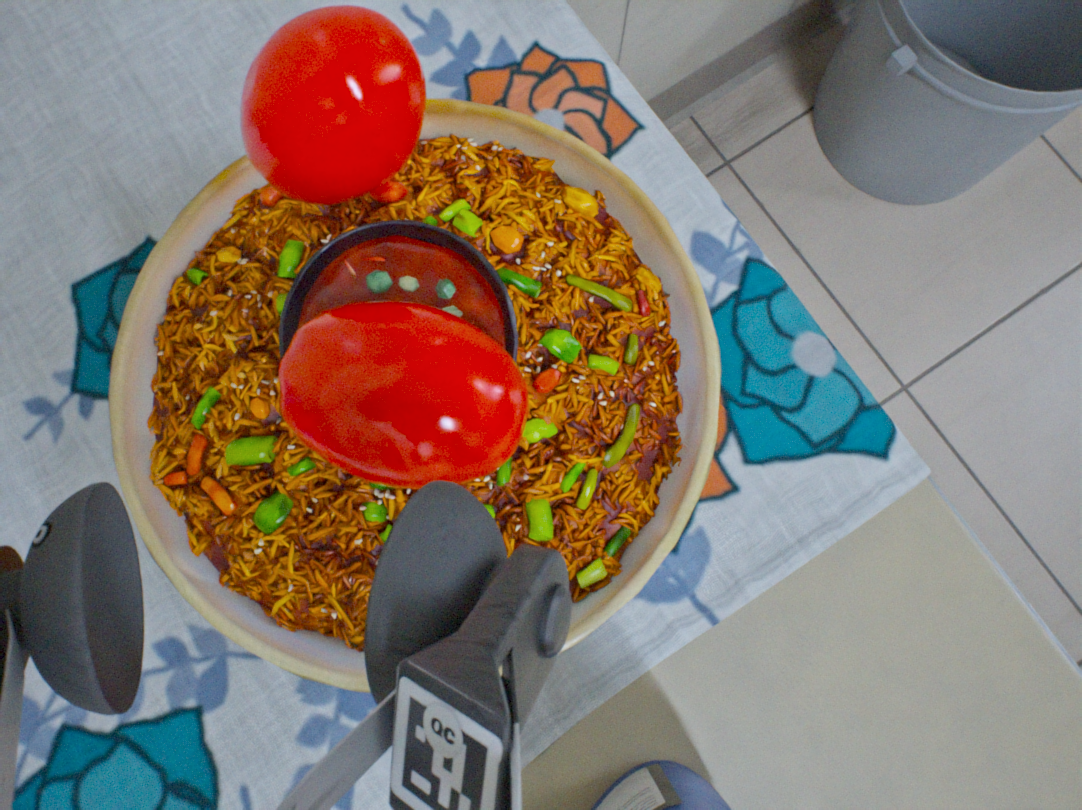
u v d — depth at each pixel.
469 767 0.102
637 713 0.311
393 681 0.124
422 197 0.284
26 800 0.305
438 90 0.365
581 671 0.313
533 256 0.280
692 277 0.284
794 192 1.161
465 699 0.101
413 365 0.212
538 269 0.281
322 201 0.272
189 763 0.308
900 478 0.324
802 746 0.308
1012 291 1.127
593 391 0.277
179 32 0.371
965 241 1.143
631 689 0.312
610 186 0.297
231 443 0.264
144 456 0.281
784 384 0.334
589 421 0.273
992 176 1.163
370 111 0.238
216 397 0.273
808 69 1.200
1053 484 1.072
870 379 1.103
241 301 0.281
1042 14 1.060
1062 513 1.064
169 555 0.267
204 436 0.274
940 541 0.323
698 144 1.177
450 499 0.135
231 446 0.263
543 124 0.296
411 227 0.260
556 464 0.266
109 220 0.353
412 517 0.129
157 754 0.308
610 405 0.276
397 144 0.252
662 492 0.284
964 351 1.110
